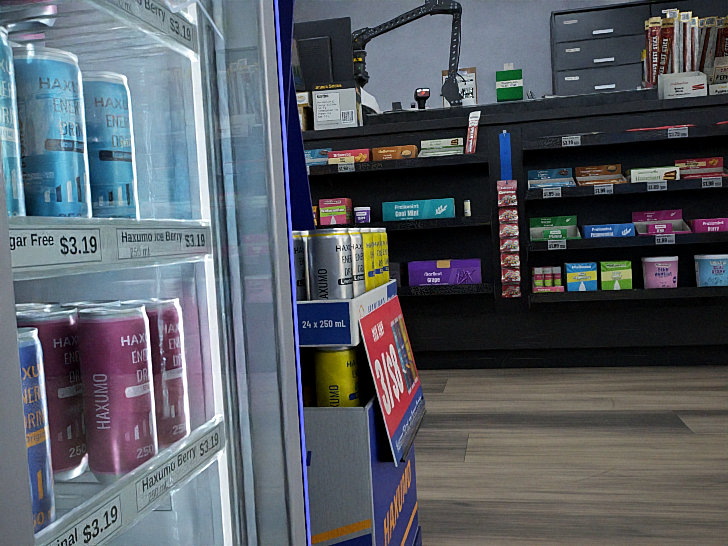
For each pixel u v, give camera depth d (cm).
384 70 482.5
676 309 245.1
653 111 242.4
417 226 248.5
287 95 78.9
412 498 110.1
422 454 167.0
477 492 141.0
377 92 484.5
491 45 467.0
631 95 247.5
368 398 90.5
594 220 248.3
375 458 82.0
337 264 81.3
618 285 237.0
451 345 262.0
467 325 260.3
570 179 248.6
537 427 184.1
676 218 242.3
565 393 219.4
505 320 257.3
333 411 79.5
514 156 252.8
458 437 179.1
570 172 248.4
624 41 431.9
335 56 307.7
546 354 260.0
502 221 253.3
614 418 188.5
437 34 473.7
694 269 242.7
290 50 78.5
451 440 176.9
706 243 236.6
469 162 242.8
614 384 227.8
